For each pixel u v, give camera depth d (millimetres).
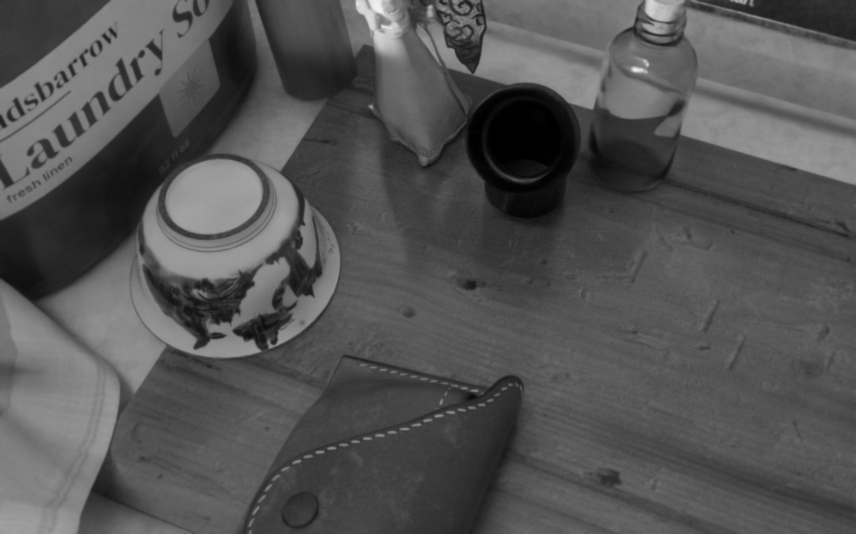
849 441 378
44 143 363
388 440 324
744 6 459
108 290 420
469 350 400
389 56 413
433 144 451
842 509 362
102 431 376
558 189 431
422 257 427
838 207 445
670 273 423
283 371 394
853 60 457
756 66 478
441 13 408
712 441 378
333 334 404
